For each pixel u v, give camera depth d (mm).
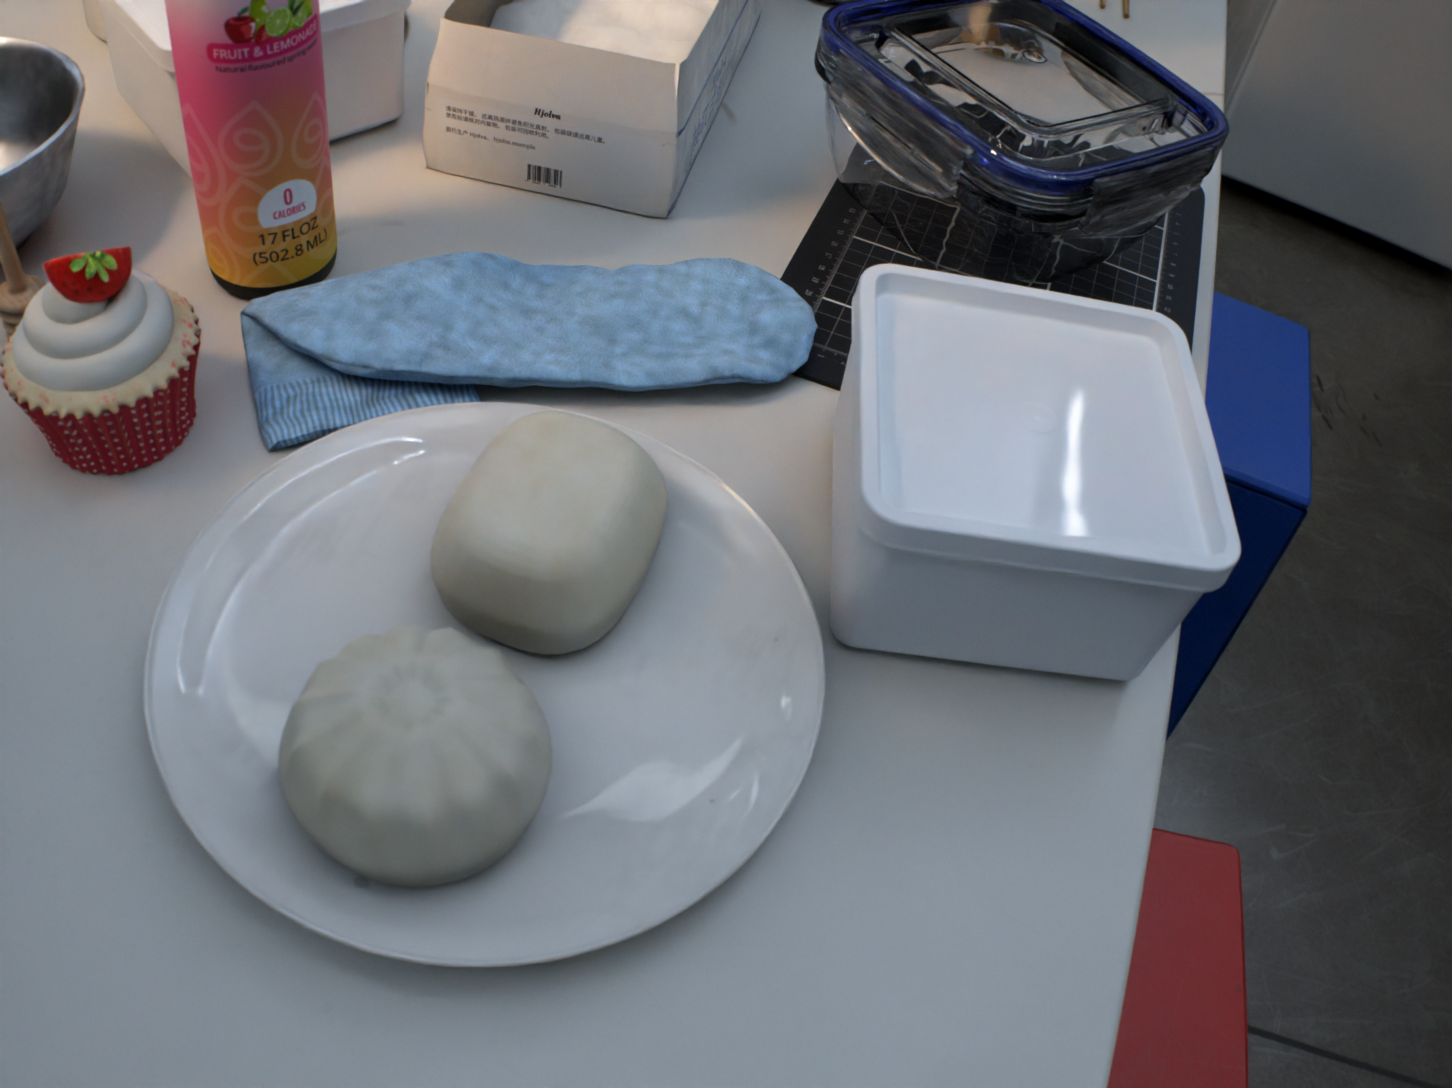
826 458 446
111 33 495
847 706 379
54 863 306
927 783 366
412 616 369
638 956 319
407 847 292
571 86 483
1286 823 1253
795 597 379
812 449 448
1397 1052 1095
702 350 457
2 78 462
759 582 385
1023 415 376
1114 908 347
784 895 336
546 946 298
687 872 318
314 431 407
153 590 367
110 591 364
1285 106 1906
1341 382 1778
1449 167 1863
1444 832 1273
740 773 344
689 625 380
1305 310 1887
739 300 482
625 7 588
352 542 381
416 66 582
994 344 396
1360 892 1209
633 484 362
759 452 443
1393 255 2066
